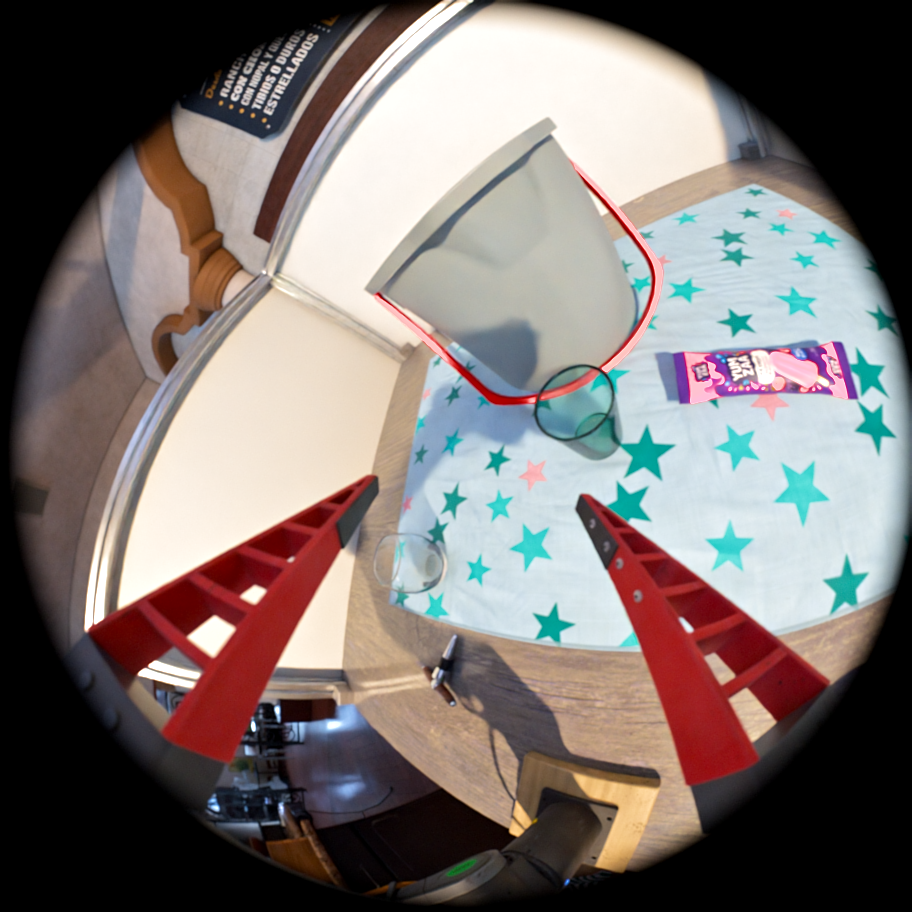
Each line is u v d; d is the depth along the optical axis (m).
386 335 0.809
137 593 0.186
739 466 0.140
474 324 0.243
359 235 0.486
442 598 0.332
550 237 0.157
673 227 0.240
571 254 0.172
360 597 0.496
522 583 0.259
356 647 0.437
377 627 0.412
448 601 0.322
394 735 0.264
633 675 0.138
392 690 0.316
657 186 0.275
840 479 0.058
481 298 0.207
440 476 0.446
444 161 0.326
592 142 0.237
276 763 2.253
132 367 1.338
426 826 0.327
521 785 0.117
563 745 0.135
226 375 0.440
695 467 0.172
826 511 0.065
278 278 0.540
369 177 0.349
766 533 0.105
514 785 0.128
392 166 0.330
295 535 0.060
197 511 0.341
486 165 0.096
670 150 0.183
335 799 1.019
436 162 0.328
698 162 0.173
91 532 0.841
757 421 0.133
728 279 0.167
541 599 0.235
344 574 0.548
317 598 0.479
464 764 0.176
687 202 0.220
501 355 0.287
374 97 0.170
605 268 0.194
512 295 0.201
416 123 0.240
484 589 0.291
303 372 0.604
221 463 0.404
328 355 0.675
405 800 0.734
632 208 0.324
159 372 1.683
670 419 0.204
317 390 0.627
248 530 0.416
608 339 0.252
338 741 1.469
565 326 0.231
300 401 0.583
